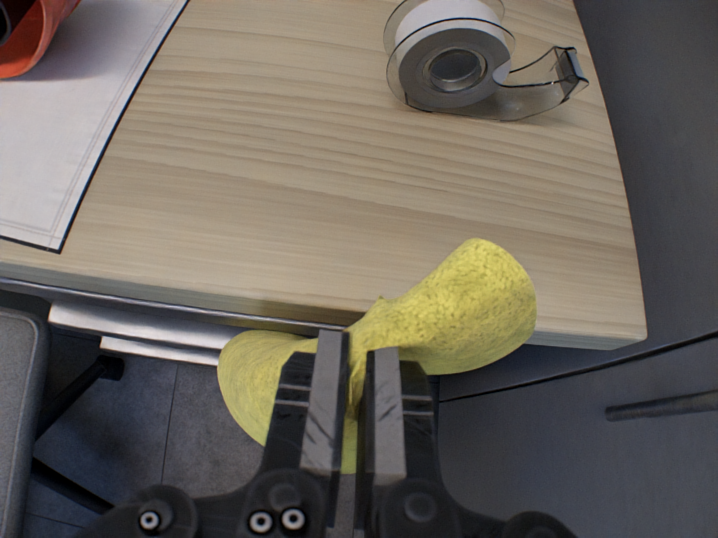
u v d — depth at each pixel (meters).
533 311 0.116
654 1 0.324
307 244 0.237
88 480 0.777
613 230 0.274
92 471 0.786
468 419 0.657
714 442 0.234
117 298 0.257
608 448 0.341
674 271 0.299
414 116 0.279
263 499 0.061
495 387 0.585
